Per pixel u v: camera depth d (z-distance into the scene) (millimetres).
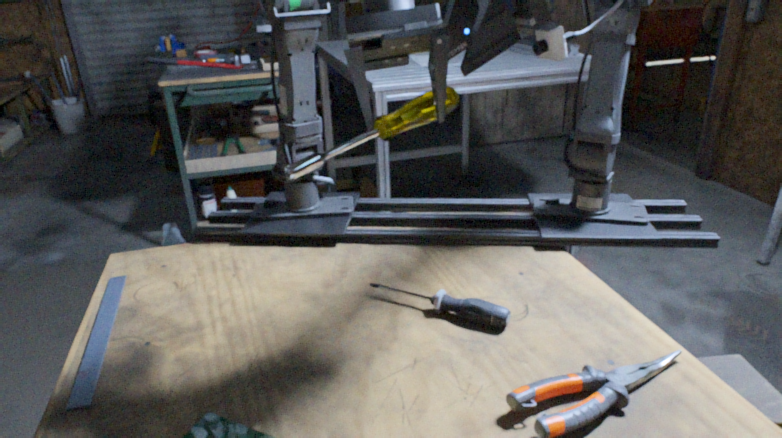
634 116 4298
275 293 825
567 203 992
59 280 2504
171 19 5259
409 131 4517
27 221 3148
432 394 617
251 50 2949
